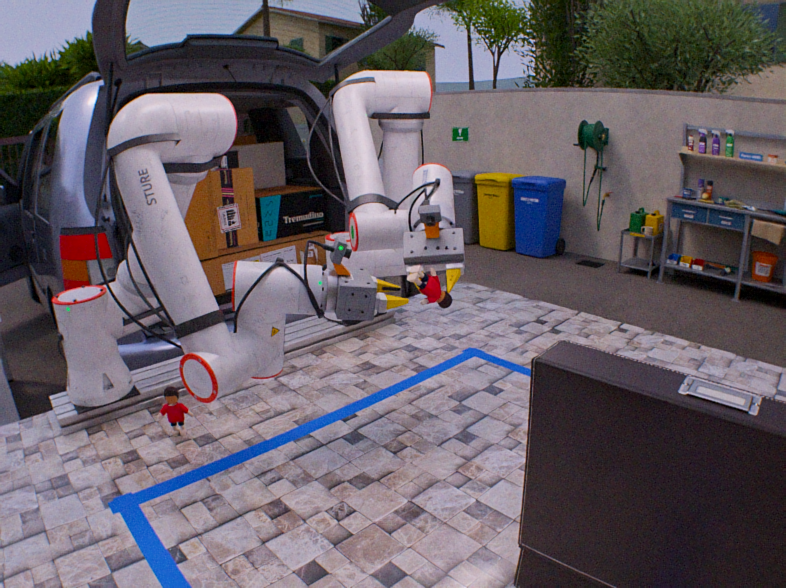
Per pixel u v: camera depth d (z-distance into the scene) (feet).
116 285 3.154
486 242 20.012
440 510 2.357
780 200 13.156
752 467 1.036
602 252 18.491
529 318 4.825
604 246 18.372
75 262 6.107
